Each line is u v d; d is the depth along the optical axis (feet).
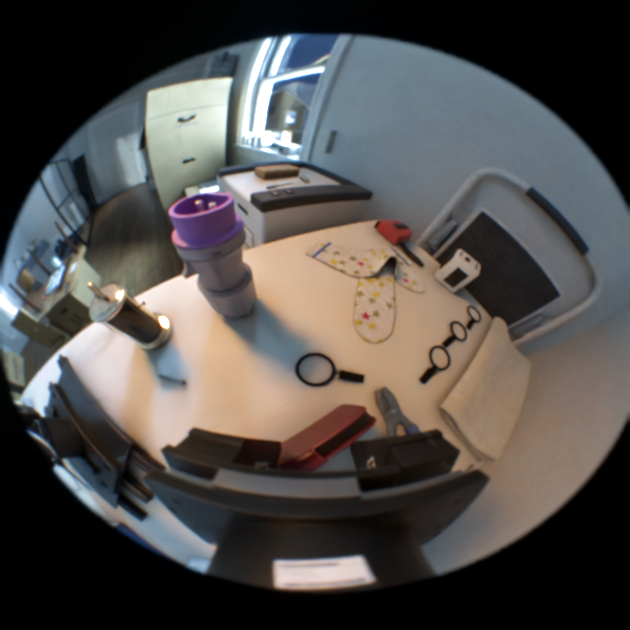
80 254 1.692
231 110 2.070
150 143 1.261
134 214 4.218
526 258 0.848
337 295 0.903
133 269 3.159
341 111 1.094
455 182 1.036
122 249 3.354
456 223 1.255
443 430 0.638
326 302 0.869
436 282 1.141
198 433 0.176
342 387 0.682
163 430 0.430
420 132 0.865
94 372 0.417
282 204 0.980
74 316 1.739
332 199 1.159
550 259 0.737
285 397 0.621
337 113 1.145
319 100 1.014
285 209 1.033
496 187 0.795
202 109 1.184
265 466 0.238
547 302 0.815
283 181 1.249
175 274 3.369
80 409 0.246
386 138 1.127
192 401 0.529
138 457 0.284
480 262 1.181
